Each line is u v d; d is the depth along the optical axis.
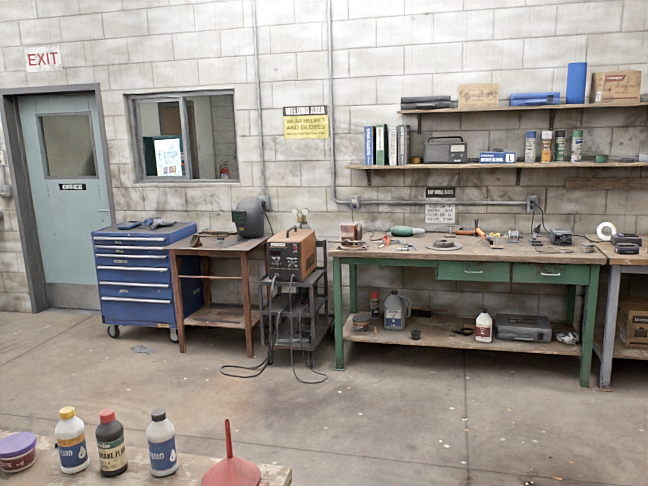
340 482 2.623
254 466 1.345
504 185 3.918
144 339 4.477
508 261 3.330
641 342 3.472
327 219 4.293
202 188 4.484
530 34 3.654
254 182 4.365
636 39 3.515
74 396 3.553
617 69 3.583
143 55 4.338
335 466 2.746
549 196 3.862
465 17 3.725
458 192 4.006
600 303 3.949
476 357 3.941
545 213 3.896
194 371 3.864
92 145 4.803
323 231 4.323
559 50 3.635
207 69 4.241
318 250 4.370
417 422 3.121
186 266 4.376
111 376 3.825
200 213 4.541
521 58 3.701
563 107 3.465
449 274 3.464
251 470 1.317
